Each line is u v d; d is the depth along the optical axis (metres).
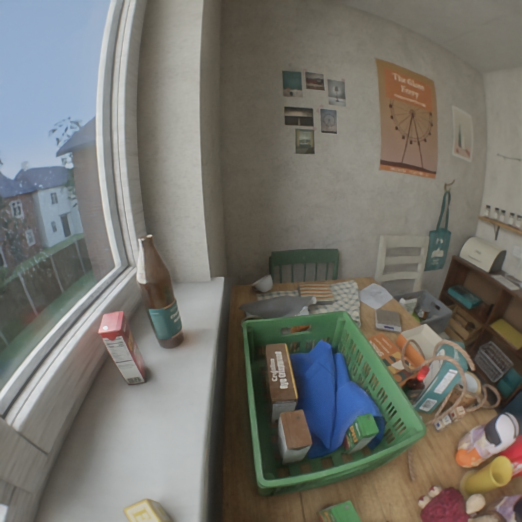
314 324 0.571
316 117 0.924
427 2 0.364
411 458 0.255
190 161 0.485
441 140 0.960
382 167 1.028
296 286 1.040
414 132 0.946
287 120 0.924
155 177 0.492
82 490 0.096
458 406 0.311
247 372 0.393
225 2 0.628
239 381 0.543
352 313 0.787
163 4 0.293
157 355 0.342
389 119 0.920
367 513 0.175
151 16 0.307
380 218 1.145
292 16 0.683
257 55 0.783
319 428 0.363
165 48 0.359
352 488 0.238
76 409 0.197
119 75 0.306
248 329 0.543
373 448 0.298
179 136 0.459
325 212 1.116
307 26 0.711
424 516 0.104
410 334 0.629
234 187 1.040
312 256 1.134
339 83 0.849
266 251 1.179
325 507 0.210
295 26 0.712
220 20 0.666
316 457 0.314
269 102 0.888
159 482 0.141
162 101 0.419
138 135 0.446
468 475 0.146
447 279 1.319
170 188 0.506
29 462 0.069
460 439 0.242
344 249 1.205
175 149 0.470
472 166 1.022
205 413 0.245
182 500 0.125
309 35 0.736
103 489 0.109
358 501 0.206
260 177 1.030
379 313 0.767
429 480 0.191
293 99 0.886
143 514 0.086
